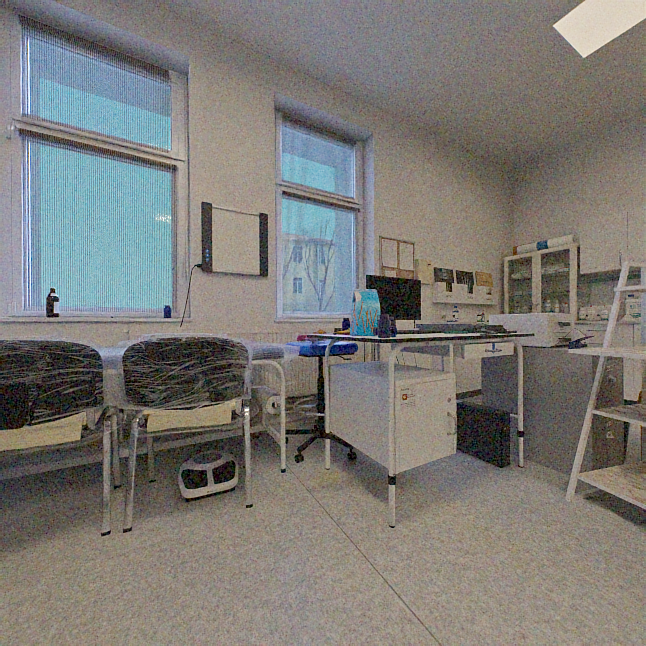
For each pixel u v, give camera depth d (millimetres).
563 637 788
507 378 1917
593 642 775
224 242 2242
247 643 778
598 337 3035
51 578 982
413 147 3292
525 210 4167
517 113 3131
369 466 1744
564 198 3758
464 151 3745
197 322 2175
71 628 819
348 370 1541
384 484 1547
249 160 2371
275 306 2677
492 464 1760
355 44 2349
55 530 1213
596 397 1440
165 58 2166
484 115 3158
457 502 1387
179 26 2120
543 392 1734
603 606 874
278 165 2671
